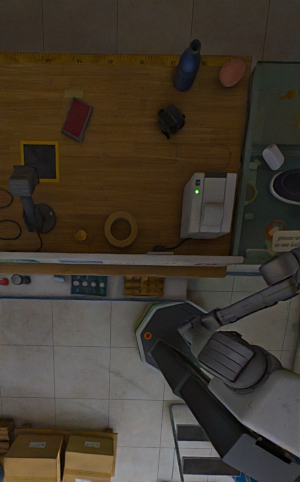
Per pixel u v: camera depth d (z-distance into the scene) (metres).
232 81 0.766
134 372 1.997
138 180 0.866
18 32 1.507
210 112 0.819
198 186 0.757
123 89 0.806
